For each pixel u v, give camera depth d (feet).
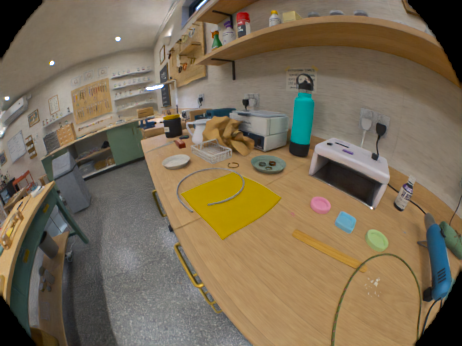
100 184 6.730
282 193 0.996
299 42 1.116
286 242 0.647
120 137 7.719
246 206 0.900
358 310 0.242
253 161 1.401
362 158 0.795
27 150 3.477
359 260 0.447
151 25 4.194
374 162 0.735
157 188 1.117
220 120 1.878
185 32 3.099
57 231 3.046
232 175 1.238
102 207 4.992
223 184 1.127
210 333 1.721
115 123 8.242
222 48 1.658
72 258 2.546
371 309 0.207
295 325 0.297
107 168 7.916
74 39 1.925
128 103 8.110
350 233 0.606
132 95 7.939
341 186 0.981
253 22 1.541
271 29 0.966
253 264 0.565
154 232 4.083
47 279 0.971
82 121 6.498
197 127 1.963
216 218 0.821
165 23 4.245
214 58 2.092
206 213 0.859
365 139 1.112
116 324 1.439
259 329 0.312
